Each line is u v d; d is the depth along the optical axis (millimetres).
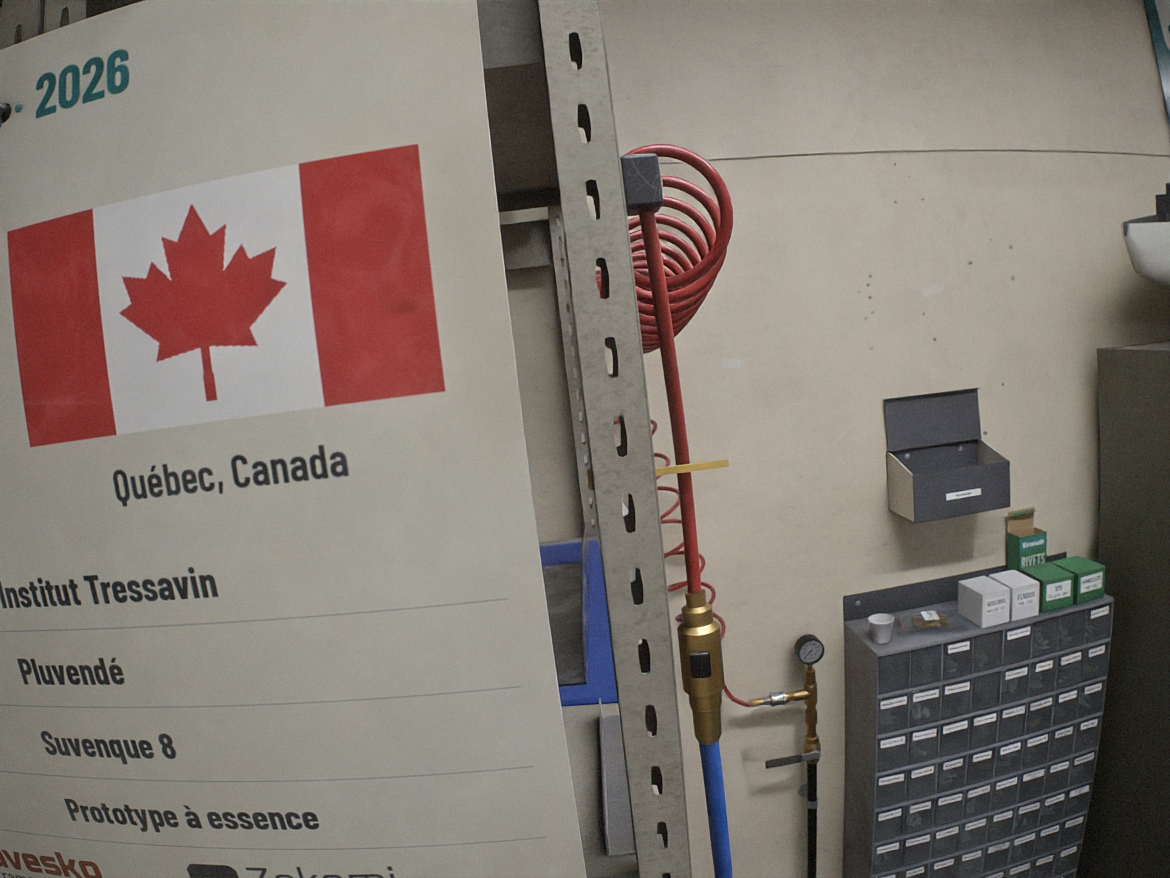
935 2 1288
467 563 347
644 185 351
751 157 1314
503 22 349
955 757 1277
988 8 1292
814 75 1297
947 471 1270
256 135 322
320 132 323
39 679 345
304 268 329
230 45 316
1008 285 1355
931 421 1365
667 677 369
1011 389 1377
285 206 326
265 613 346
